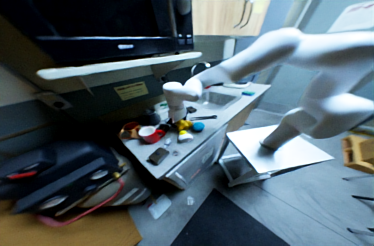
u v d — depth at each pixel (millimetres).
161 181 1109
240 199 920
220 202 912
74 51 219
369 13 910
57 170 361
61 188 352
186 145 490
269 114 1973
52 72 212
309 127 347
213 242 728
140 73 655
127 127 546
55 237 417
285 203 870
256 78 1259
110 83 575
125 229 722
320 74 268
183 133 481
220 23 530
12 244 328
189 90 340
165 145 482
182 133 501
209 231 773
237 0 525
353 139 1220
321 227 743
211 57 1030
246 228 769
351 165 1034
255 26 771
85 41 222
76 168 403
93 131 650
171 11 266
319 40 232
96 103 581
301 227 751
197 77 394
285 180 1014
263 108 2080
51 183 364
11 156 419
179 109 466
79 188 400
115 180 527
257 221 796
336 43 199
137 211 912
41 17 176
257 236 733
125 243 632
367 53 188
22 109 420
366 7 901
